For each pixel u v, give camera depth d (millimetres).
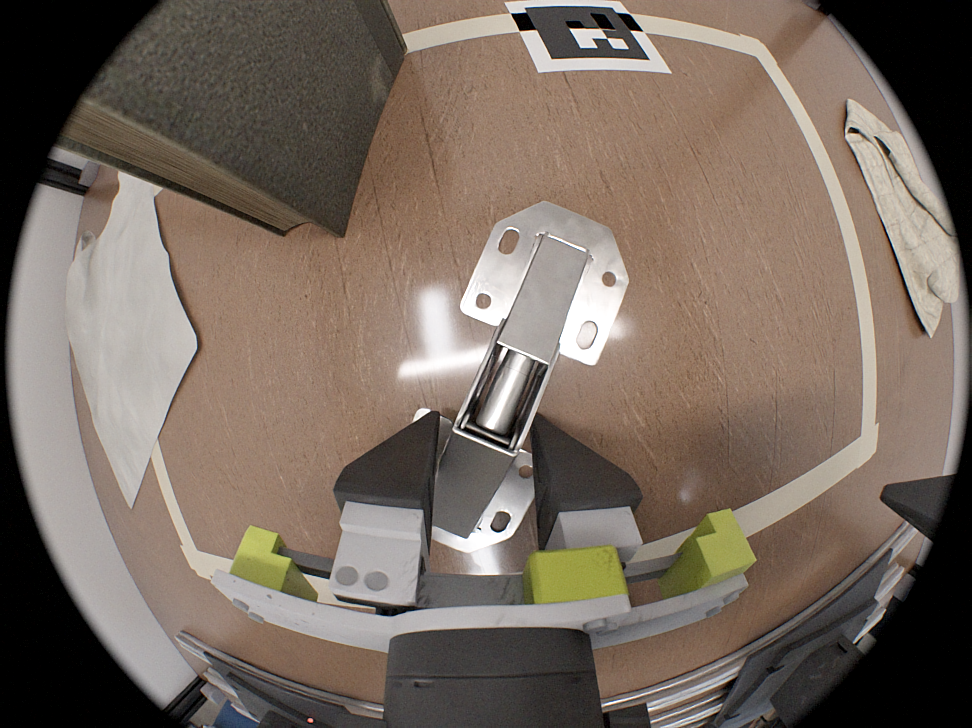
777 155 138
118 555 206
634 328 151
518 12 148
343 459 165
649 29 141
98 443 199
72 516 149
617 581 66
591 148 150
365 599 69
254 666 188
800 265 140
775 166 139
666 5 137
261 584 69
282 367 166
